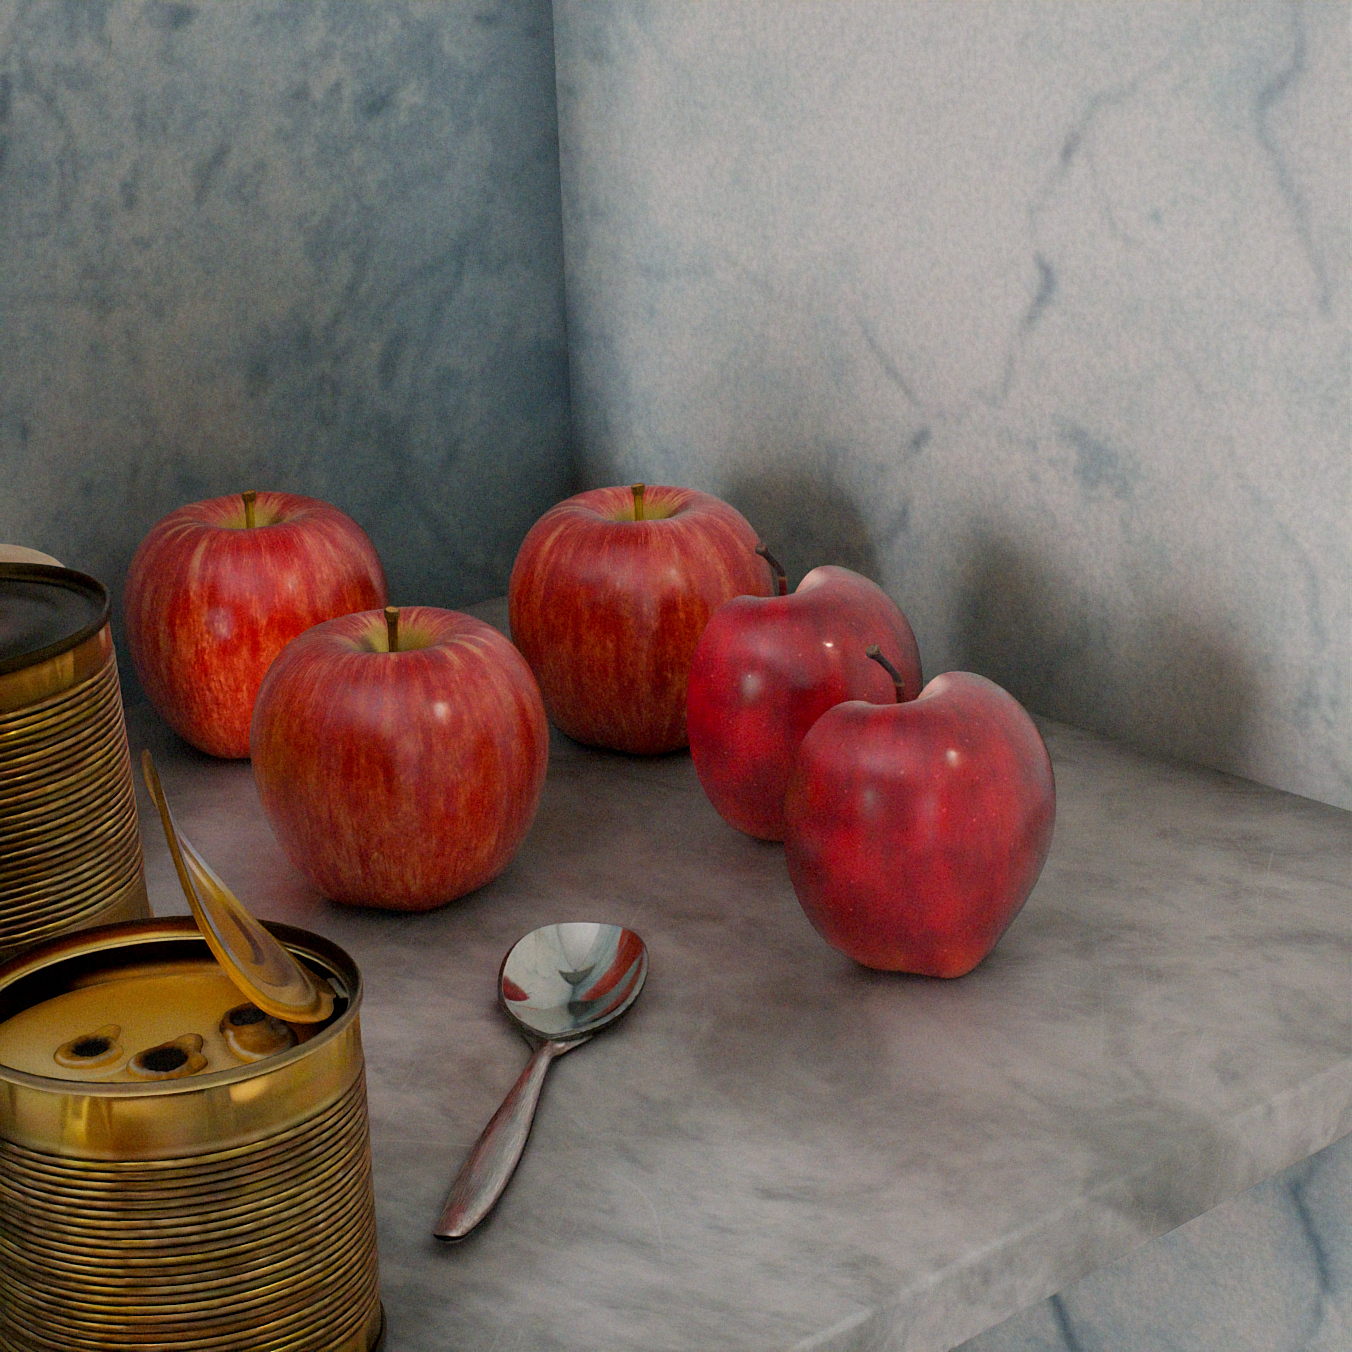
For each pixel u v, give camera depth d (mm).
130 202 1019
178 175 1028
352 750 866
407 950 876
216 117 1033
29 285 1002
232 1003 691
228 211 1043
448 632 894
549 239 1130
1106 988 839
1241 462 941
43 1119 637
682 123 1077
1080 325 973
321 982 677
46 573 762
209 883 673
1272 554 941
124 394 1033
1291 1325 1008
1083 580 996
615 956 849
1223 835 929
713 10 1054
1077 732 1008
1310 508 927
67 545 1031
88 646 721
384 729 865
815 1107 783
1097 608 995
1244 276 924
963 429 1018
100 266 1017
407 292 1096
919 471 1036
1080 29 946
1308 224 904
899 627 919
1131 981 842
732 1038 820
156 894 917
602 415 1142
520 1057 814
